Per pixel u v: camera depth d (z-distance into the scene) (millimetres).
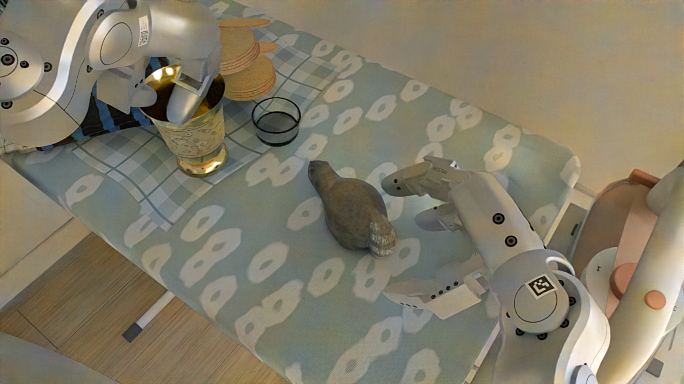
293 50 689
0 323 1384
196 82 445
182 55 366
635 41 515
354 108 623
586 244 468
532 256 329
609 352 348
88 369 251
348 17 730
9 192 1279
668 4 474
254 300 469
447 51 666
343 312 462
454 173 403
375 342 444
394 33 699
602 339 303
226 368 1312
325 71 664
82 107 291
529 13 564
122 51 298
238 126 604
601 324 304
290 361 434
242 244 506
